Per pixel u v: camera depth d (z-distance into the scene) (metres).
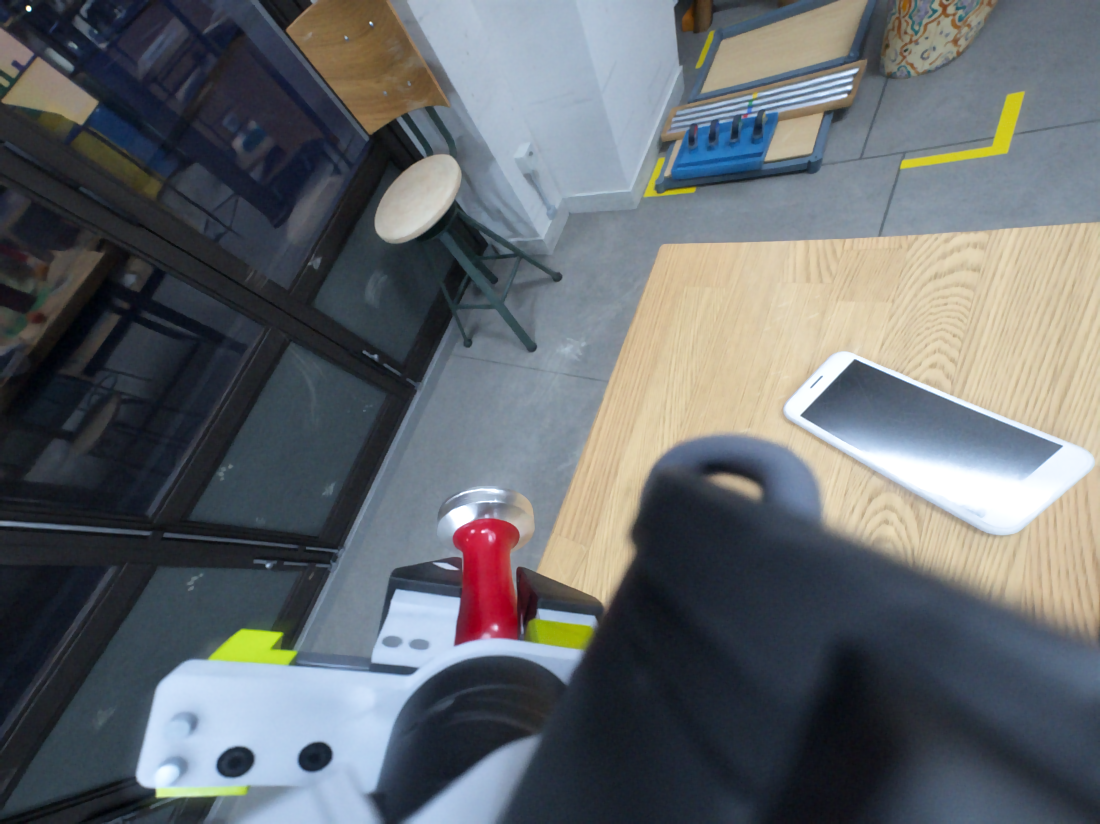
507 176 1.404
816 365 0.347
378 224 1.212
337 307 1.348
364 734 0.106
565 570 0.379
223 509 1.204
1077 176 1.003
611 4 1.178
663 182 1.521
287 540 1.365
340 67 1.075
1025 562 0.256
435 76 1.151
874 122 1.275
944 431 0.286
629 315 1.421
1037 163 1.048
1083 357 0.279
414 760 0.084
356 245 1.353
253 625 1.358
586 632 0.129
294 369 1.279
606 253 1.572
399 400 1.621
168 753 0.099
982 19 1.163
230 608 1.286
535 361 1.534
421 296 1.617
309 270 1.233
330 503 1.489
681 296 0.430
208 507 1.172
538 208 1.581
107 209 0.891
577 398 1.393
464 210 1.661
